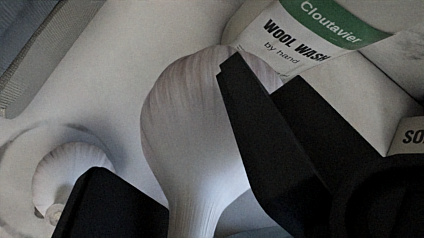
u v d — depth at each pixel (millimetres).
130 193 71
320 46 146
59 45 169
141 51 203
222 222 212
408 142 259
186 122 66
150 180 197
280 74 202
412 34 219
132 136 196
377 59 268
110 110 192
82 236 51
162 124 70
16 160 171
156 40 207
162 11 211
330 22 124
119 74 196
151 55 205
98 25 194
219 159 67
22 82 144
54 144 179
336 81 260
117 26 199
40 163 146
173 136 68
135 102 198
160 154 71
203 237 61
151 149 74
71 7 149
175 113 68
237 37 184
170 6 213
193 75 68
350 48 141
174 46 211
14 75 133
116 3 200
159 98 71
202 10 221
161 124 70
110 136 191
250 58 73
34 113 176
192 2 219
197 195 66
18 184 170
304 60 168
